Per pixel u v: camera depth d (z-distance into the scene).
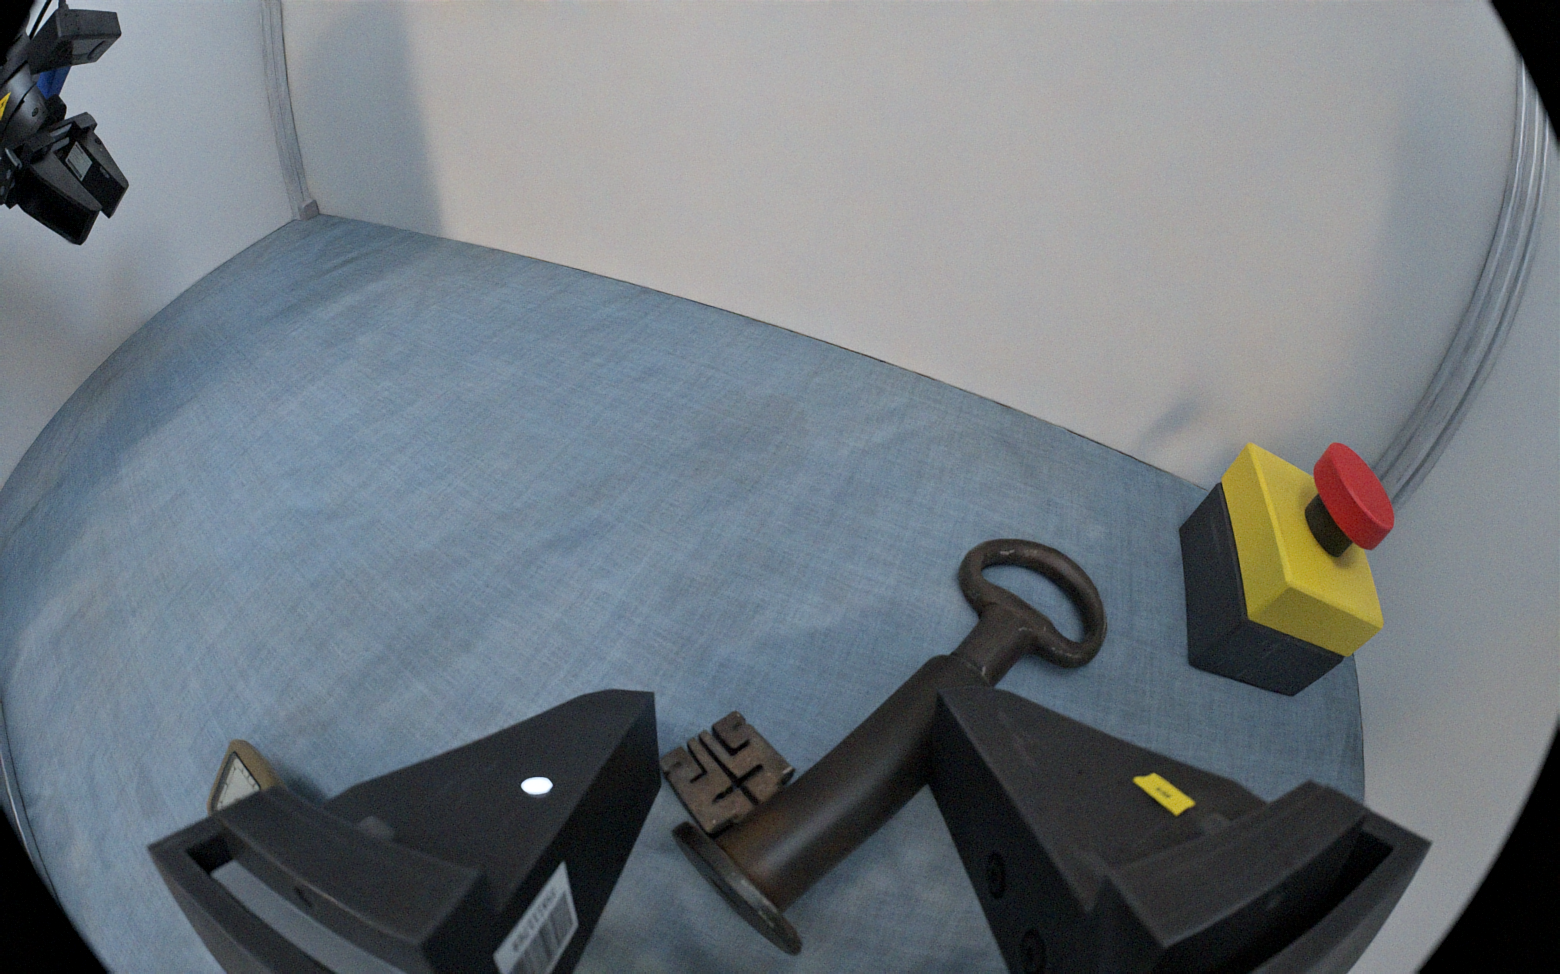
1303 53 0.075
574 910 0.051
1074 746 0.068
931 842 0.102
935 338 0.223
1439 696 0.054
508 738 0.077
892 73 0.160
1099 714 0.125
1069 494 0.191
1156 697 0.127
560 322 0.248
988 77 0.147
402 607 0.134
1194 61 0.105
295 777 0.086
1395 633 0.098
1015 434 0.214
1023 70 0.139
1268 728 0.111
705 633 0.142
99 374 0.191
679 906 0.088
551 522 0.164
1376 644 0.109
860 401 0.221
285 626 0.118
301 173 0.357
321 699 0.106
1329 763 0.091
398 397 0.201
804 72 0.173
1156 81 0.117
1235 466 0.147
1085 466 0.203
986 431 0.214
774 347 0.244
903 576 0.160
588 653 0.134
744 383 0.223
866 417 0.213
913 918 0.087
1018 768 0.065
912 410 0.219
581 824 0.060
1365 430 0.131
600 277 0.283
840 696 0.131
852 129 0.181
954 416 0.219
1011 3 0.125
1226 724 0.116
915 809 0.108
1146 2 0.101
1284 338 0.141
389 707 0.111
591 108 0.218
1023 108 0.148
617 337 0.241
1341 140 0.084
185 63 0.172
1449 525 0.079
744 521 0.172
